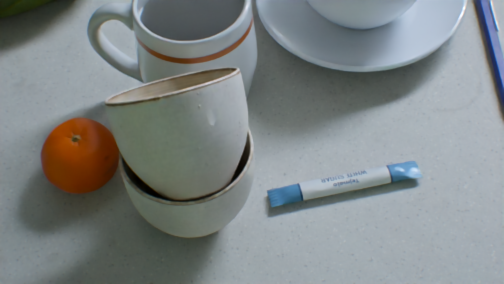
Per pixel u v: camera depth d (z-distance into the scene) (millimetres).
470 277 649
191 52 673
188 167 596
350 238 672
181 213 621
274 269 660
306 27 785
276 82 765
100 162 688
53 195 708
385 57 753
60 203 704
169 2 739
